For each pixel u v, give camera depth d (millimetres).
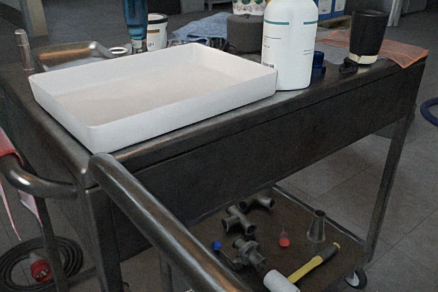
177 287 485
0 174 1960
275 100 662
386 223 1660
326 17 4808
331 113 774
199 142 567
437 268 1439
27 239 1551
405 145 2276
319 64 775
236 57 737
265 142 670
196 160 578
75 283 1162
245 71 728
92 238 521
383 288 1355
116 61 718
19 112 701
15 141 872
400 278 1396
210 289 215
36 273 1330
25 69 726
